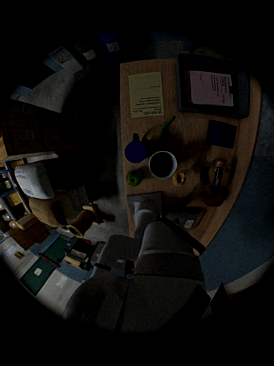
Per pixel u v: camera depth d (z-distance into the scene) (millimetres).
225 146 311
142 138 362
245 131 240
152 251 74
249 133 223
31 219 987
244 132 245
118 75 819
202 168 357
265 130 167
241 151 276
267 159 176
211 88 220
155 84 263
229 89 203
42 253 1907
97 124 1129
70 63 617
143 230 304
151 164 392
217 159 342
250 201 244
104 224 1962
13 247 1210
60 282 1341
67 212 1065
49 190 779
